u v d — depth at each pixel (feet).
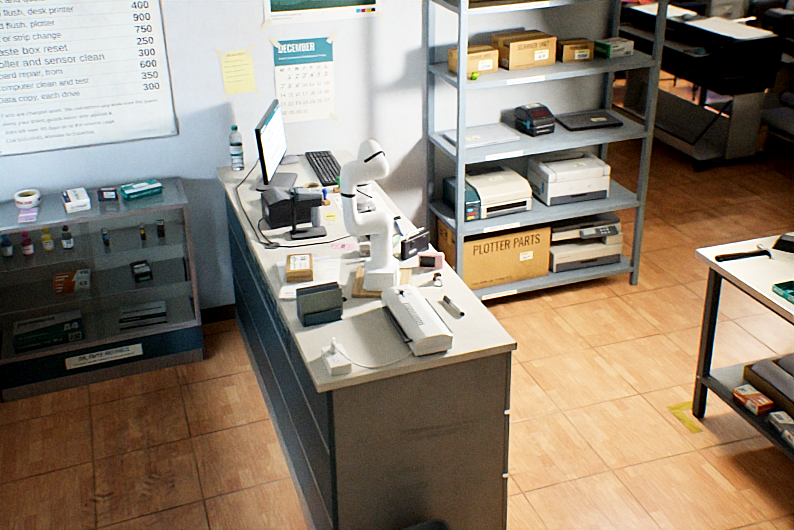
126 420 13.554
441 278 11.146
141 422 13.496
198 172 14.874
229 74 14.417
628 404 13.604
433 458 10.086
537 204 16.130
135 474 12.484
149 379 14.477
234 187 13.972
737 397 12.473
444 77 14.722
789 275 11.742
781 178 21.289
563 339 15.217
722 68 20.746
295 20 14.419
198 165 14.829
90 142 14.122
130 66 13.882
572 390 13.928
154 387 14.276
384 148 15.794
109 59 13.749
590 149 17.191
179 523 11.630
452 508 10.449
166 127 14.405
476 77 14.338
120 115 14.110
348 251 11.878
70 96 13.774
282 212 12.488
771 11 22.584
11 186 14.026
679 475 12.232
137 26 13.698
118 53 13.757
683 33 22.087
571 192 16.030
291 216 12.232
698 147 22.502
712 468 12.357
